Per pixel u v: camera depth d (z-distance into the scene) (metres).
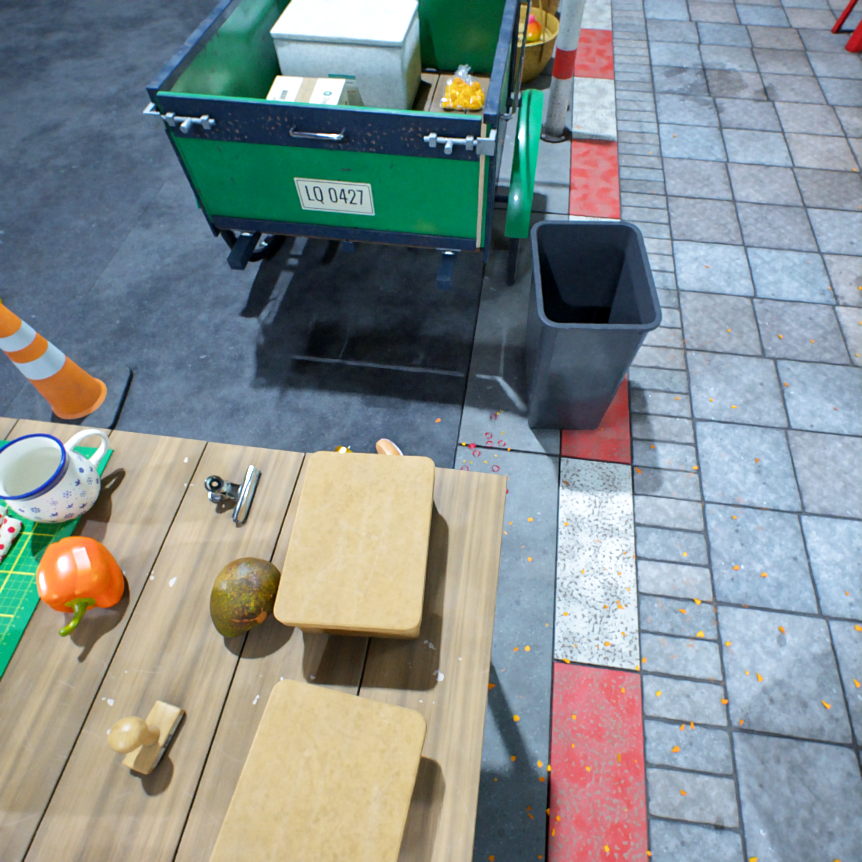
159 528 0.672
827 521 1.522
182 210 2.232
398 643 0.602
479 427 1.677
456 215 1.385
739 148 2.504
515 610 1.383
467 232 1.425
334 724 0.480
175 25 3.128
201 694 0.573
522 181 1.510
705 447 1.648
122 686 0.577
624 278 1.486
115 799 0.524
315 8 1.719
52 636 0.603
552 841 1.132
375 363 1.810
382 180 1.326
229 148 1.305
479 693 0.576
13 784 0.530
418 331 1.887
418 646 0.600
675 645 1.344
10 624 0.607
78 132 2.533
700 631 1.359
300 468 0.720
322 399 1.730
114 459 0.723
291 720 0.481
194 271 2.040
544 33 2.573
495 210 2.245
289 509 0.686
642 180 2.375
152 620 0.613
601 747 1.223
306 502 0.594
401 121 1.188
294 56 1.684
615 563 1.451
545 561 1.452
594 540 1.485
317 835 0.438
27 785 0.530
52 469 0.682
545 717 1.255
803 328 1.911
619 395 1.745
